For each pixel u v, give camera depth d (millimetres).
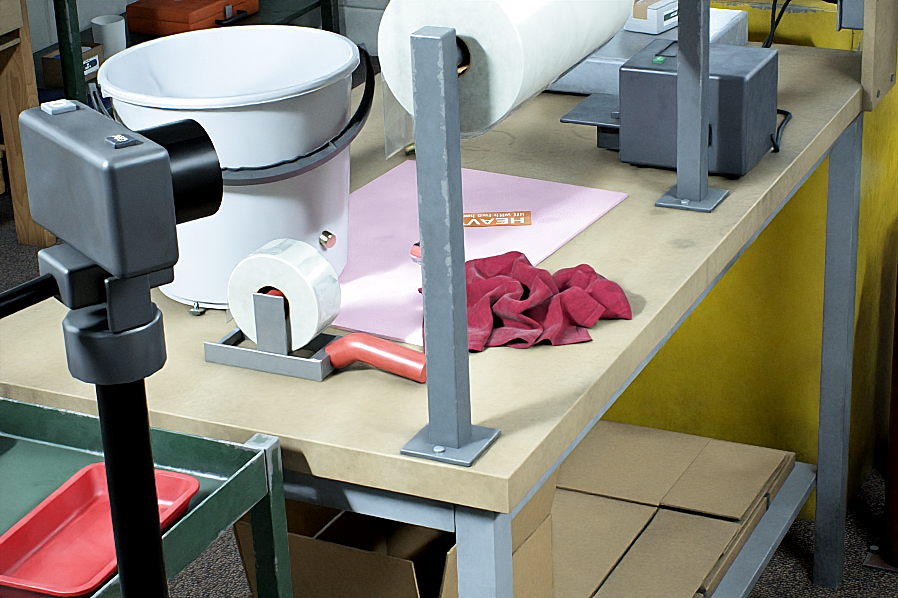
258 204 2049
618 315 2047
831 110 2658
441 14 1681
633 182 2430
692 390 3401
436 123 1671
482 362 1968
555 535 2905
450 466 1770
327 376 1953
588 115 2500
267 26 2226
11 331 2086
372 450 1804
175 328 2076
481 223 2309
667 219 2310
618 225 2298
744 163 2400
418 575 2765
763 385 3337
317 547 2343
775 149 2491
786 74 2816
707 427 3416
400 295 2124
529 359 1970
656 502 2980
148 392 1935
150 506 1068
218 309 2118
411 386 1924
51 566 1690
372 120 2697
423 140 1683
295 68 2227
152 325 1022
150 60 2195
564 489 3056
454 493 1778
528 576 2580
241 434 1861
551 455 1836
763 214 2382
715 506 2964
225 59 2238
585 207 2347
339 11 6119
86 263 995
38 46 5722
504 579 1853
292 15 5857
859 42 3042
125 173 948
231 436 1868
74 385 1957
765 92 2435
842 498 3137
